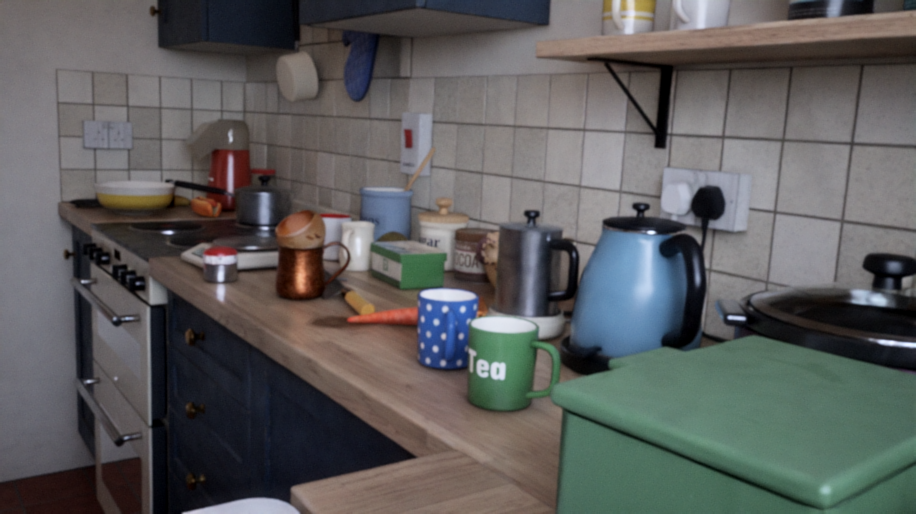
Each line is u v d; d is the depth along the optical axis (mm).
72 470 2824
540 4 1580
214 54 2868
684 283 1063
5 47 2517
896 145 1064
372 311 1334
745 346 541
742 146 1249
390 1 1502
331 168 2405
